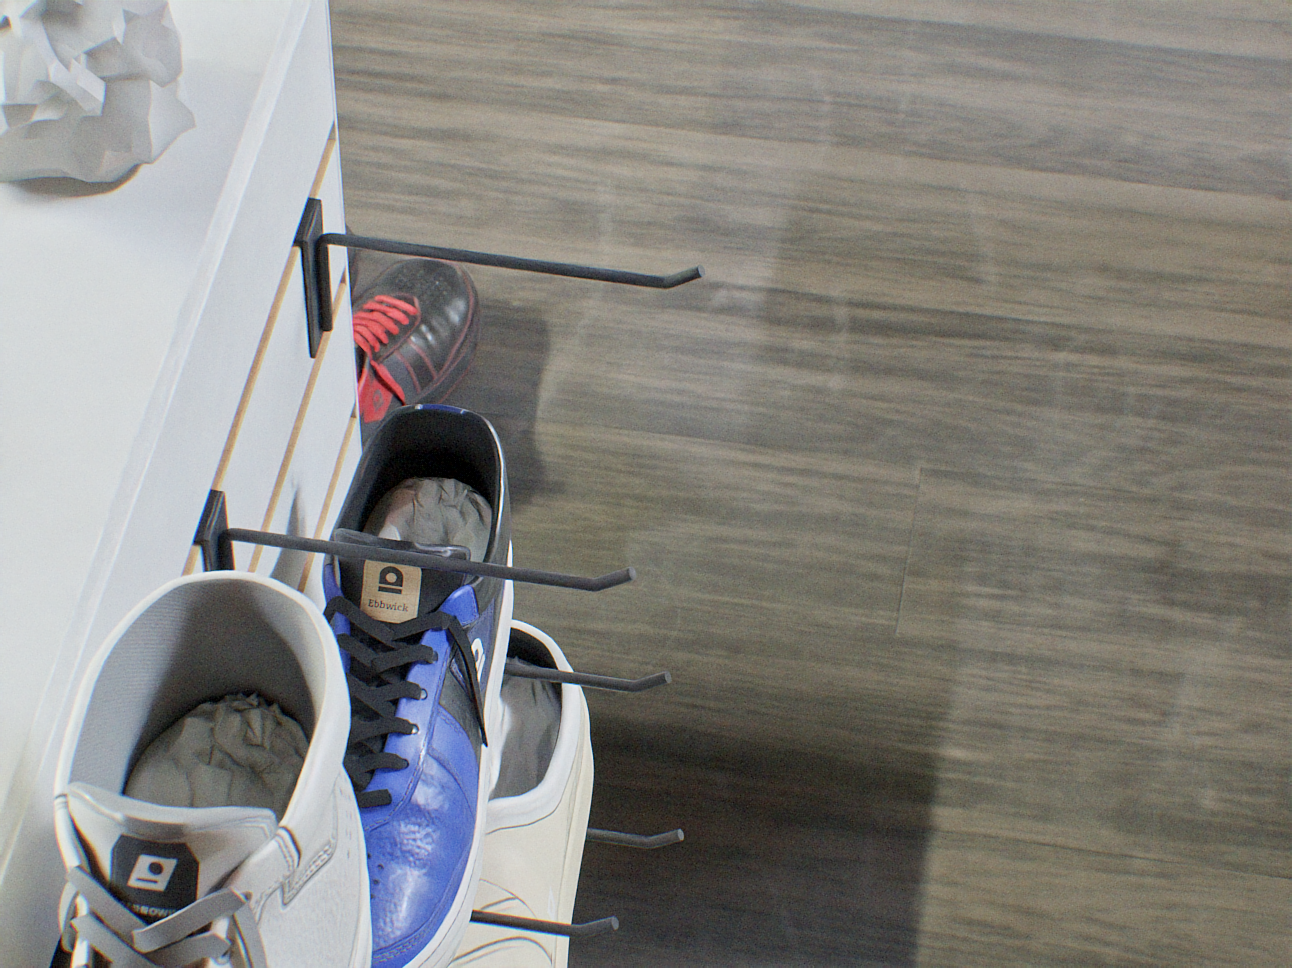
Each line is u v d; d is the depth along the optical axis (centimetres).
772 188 328.9
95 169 126.5
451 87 337.5
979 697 290.8
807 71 339.2
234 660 110.9
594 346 315.9
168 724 111.7
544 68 339.3
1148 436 309.3
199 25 133.1
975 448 308.3
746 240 324.5
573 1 345.5
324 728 106.2
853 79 338.5
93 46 124.5
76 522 117.4
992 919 276.8
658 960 274.2
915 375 313.8
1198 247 324.2
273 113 132.1
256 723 111.6
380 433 143.3
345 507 142.0
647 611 296.4
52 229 126.2
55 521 117.4
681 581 298.5
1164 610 296.8
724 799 284.0
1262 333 317.3
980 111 335.7
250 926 103.7
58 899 116.7
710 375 313.7
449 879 135.7
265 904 104.7
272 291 135.9
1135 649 294.1
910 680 291.9
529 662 161.8
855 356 315.3
